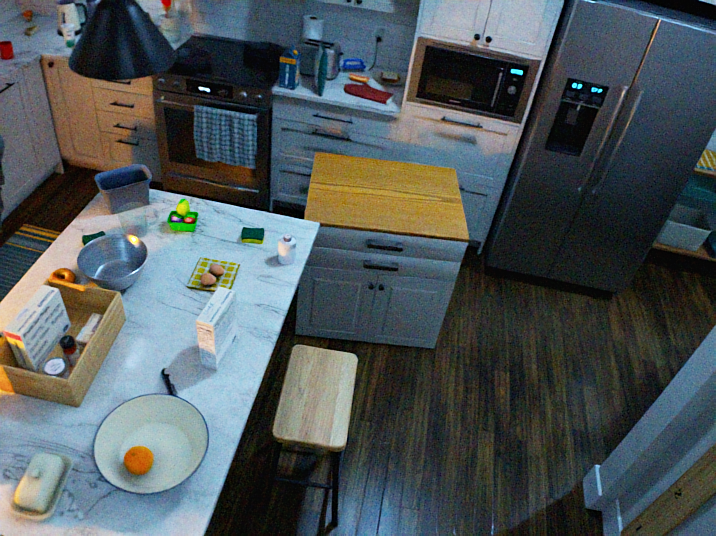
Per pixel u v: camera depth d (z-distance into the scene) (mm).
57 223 3479
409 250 2606
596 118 2763
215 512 2240
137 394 1595
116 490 1368
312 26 3380
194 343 1764
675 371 3116
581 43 2541
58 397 1509
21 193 3462
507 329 3234
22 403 1514
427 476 2479
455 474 2500
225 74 3273
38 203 3608
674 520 1828
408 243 2579
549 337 3221
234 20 3606
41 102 3460
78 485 1362
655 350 3229
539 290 3524
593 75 2626
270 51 3601
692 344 3300
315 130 3339
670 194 2945
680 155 2791
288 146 3469
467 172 3354
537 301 3444
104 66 1283
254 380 1686
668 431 1970
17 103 3237
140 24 1307
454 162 3328
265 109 3260
